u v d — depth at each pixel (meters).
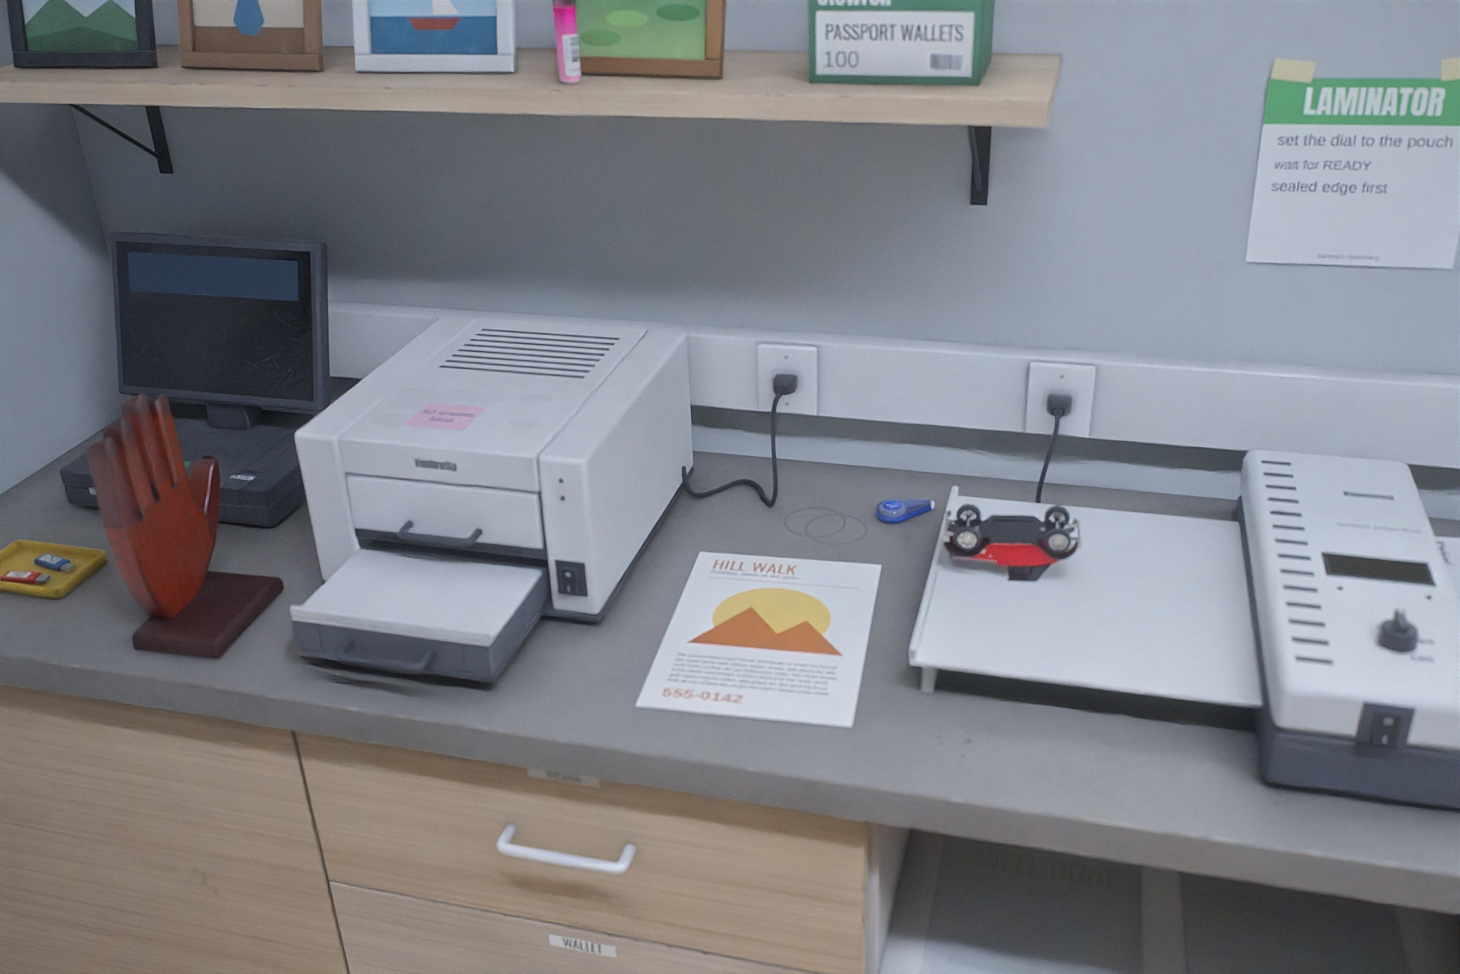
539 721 1.294
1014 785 1.187
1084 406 1.586
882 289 1.635
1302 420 1.532
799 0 1.507
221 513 1.657
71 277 1.858
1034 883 1.489
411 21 1.477
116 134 1.829
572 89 1.378
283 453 1.719
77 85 1.528
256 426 1.795
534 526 1.390
